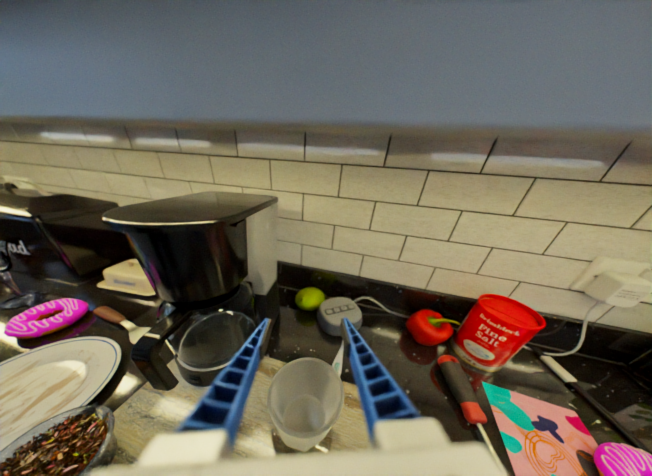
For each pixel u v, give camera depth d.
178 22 0.063
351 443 0.261
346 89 0.059
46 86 0.088
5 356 0.340
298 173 0.410
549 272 0.367
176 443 0.074
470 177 0.331
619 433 0.291
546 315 0.399
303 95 0.063
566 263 0.352
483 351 0.355
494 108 0.052
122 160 0.526
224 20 0.059
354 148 0.358
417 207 0.377
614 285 0.315
